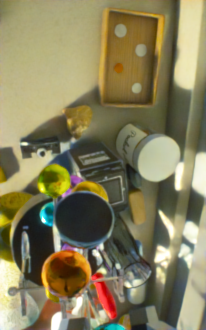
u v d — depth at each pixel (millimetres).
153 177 531
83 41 515
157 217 725
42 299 737
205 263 148
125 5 510
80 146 597
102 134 601
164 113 625
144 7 521
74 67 529
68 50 513
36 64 507
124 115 599
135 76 568
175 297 737
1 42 474
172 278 723
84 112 536
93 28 510
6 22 464
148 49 553
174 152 523
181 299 707
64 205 132
